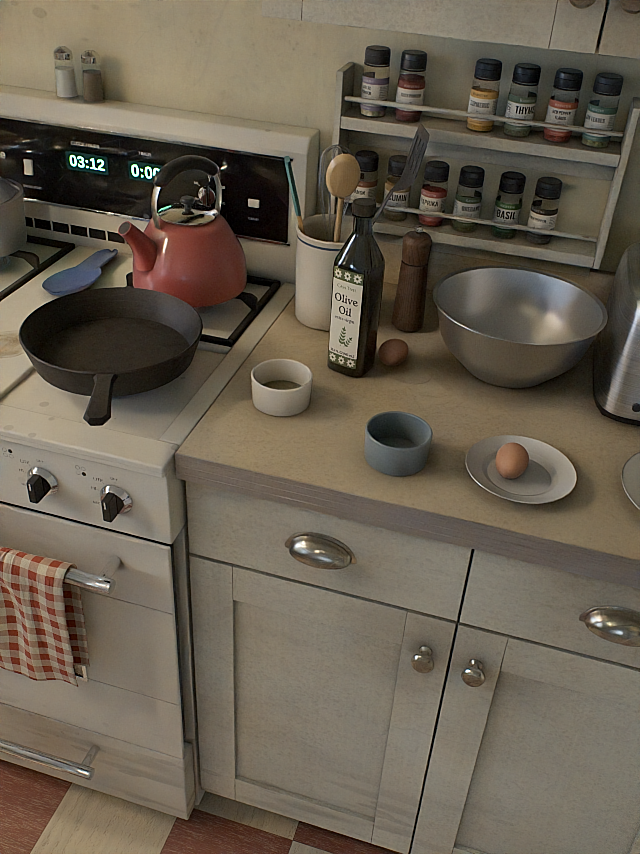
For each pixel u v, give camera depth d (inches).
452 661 48.33
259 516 46.56
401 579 46.03
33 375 51.06
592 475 45.07
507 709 49.62
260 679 54.83
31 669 52.96
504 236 56.82
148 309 53.57
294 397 47.30
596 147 52.46
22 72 63.22
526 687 48.19
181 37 58.40
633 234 56.77
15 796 66.22
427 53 54.40
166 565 48.31
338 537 45.71
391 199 57.63
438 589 45.64
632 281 47.73
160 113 59.65
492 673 47.92
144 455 44.70
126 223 53.28
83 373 45.00
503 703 49.45
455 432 47.66
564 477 43.95
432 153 56.93
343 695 53.27
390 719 52.75
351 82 55.95
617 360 47.61
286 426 47.24
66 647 50.87
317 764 58.07
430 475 44.31
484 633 46.42
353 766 57.00
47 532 49.78
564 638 44.93
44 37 61.25
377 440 46.21
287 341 55.11
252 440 45.99
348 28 54.96
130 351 50.48
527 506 42.66
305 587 48.55
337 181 49.44
